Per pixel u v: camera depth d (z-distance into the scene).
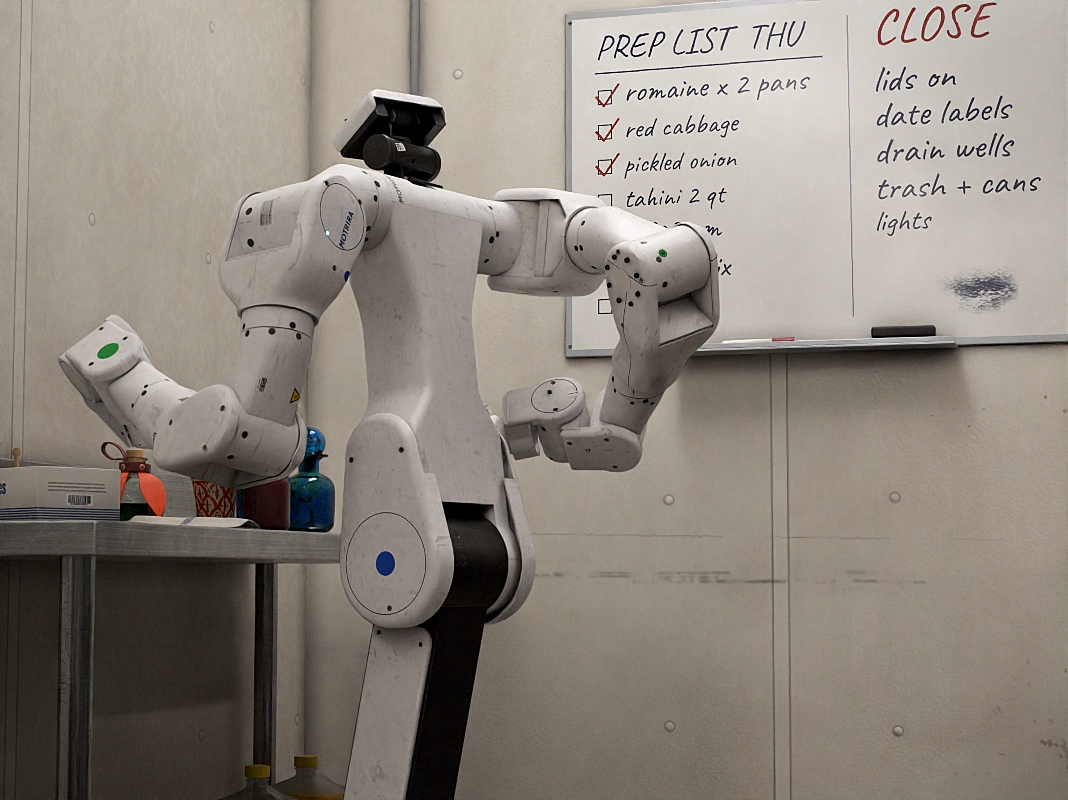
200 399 2.406
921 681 3.577
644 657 3.721
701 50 3.772
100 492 2.452
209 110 3.565
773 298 3.696
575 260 2.728
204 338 3.525
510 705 3.786
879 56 3.677
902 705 3.583
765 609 3.665
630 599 3.737
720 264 3.729
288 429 2.427
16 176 2.949
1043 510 3.541
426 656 2.552
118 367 2.581
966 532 3.575
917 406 3.617
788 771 3.630
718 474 3.709
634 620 3.732
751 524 3.685
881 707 3.593
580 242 2.701
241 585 3.644
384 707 2.581
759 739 3.649
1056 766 3.501
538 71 3.870
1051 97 3.584
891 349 3.623
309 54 3.999
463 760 3.803
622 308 2.633
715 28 3.768
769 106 3.727
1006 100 3.606
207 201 3.548
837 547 3.637
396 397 2.599
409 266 2.589
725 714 3.670
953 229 3.614
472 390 2.652
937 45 3.648
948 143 3.629
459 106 3.910
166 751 3.353
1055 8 3.594
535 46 3.876
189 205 3.481
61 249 3.067
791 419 3.679
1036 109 3.590
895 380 3.632
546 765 3.757
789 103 3.717
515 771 3.773
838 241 3.671
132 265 3.280
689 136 3.765
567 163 3.829
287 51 3.896
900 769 3.575
